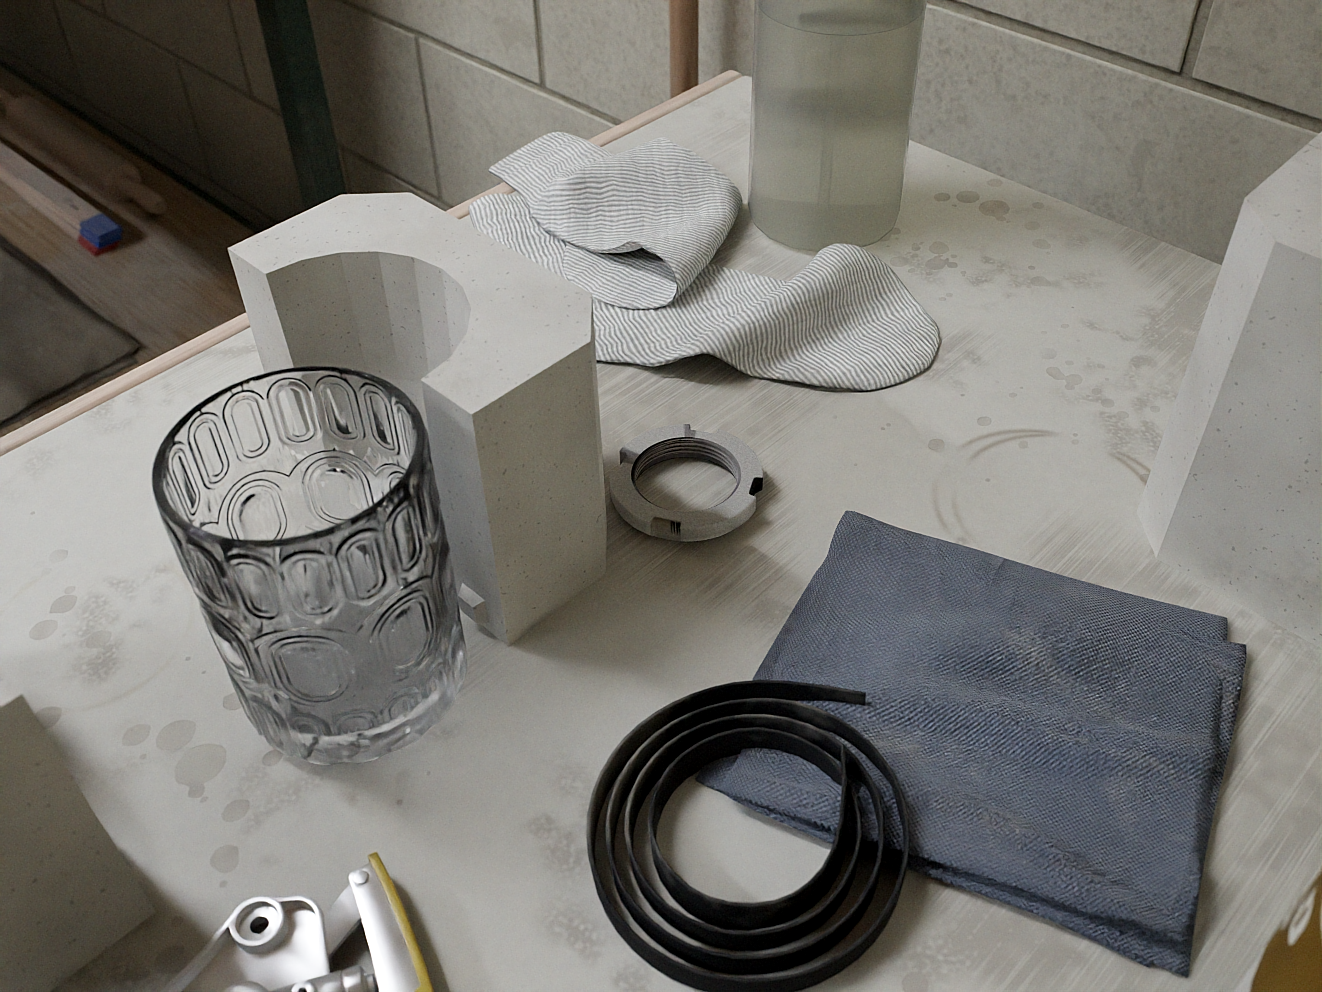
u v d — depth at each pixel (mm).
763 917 357
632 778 395
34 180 1652
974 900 366
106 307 1489
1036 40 800
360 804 394
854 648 423
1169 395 532
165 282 1525
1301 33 682
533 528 416
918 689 407
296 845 384
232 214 1671
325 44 1430
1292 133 714
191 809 394
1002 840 370
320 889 373
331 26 1401
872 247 619
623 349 558
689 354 535
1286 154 723
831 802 380
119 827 390
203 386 550
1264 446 406
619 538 477
